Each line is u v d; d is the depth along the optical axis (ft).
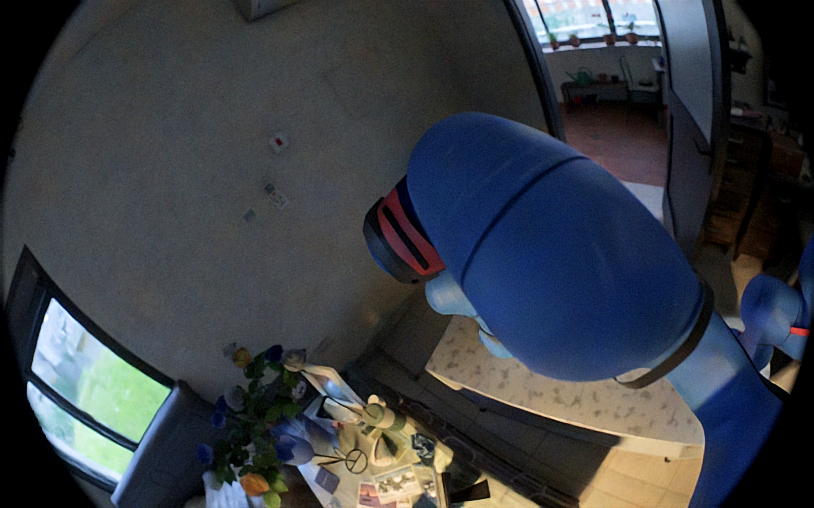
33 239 1.137
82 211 1.924
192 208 3.330
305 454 1.662
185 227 3.301
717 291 2.850
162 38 2.094
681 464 1.535
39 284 1.231
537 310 0.301
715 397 0.241
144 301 2.908
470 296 0.429
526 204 0.324
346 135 4.884
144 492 1.940
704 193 2.012
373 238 0.805
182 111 2.823
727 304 2.544
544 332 0.296
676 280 0.226
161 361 3.136
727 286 2.712
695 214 2.469
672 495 1.242
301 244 4.775
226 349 2.402
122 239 2.544
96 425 1.869
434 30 5.587
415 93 5.709
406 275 0.809
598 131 8.213
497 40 4.926
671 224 3.843
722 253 3.119
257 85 3.526
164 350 3.185
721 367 0.244
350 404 2.780
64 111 1.210
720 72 0.915
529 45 4.548
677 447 1.554
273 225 4.345
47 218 1.368
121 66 1.771
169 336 3.256
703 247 3.551
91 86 1.478
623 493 1.859
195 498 2.713
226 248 3.844
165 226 3.059
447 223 0.434
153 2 1.620
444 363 2.646
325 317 5.417
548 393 1.911
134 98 2.165
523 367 2.208
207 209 3.508
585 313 0.258
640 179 5.785
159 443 2.570
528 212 0.320
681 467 1.497
